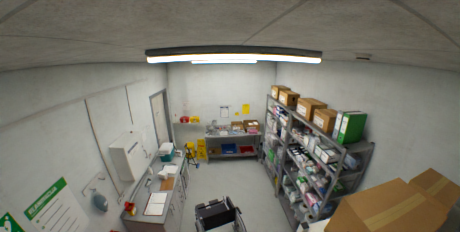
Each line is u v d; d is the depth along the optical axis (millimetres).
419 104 754
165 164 2643
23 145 546
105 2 171
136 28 352
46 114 749
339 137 1317
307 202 1769
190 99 4048
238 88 4053
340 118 1309
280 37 563
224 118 4294
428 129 676
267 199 2851
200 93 4019
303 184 1946
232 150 4113
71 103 989
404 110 894
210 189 3164
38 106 681
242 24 390
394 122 995
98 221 1110
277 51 908
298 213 1969
